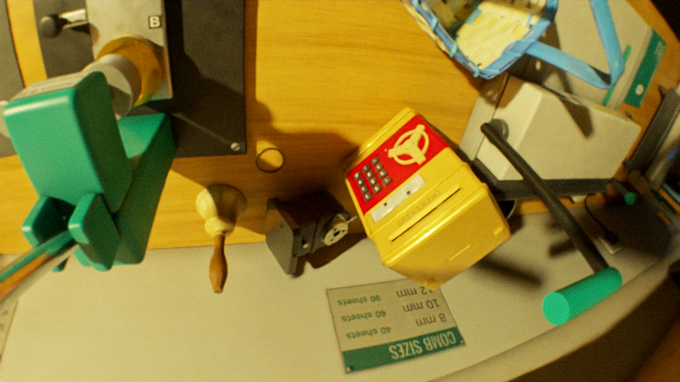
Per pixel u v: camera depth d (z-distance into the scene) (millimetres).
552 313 189
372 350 399
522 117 340
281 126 384
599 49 351
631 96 501
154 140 266
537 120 332
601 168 463
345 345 401
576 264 589
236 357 362
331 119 396
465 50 295
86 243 146
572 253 617
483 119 414
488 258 571
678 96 493
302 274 487
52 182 145
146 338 351
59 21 174
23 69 213
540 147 370
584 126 364
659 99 543
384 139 405
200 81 303
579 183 480
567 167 424
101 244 157
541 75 369
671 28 1298
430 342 418
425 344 414
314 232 426
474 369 402
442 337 426
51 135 126
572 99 343
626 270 593
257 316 416
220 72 303
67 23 193
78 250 188
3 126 236
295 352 383
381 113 408
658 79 485
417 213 313
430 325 441
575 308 177
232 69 305
